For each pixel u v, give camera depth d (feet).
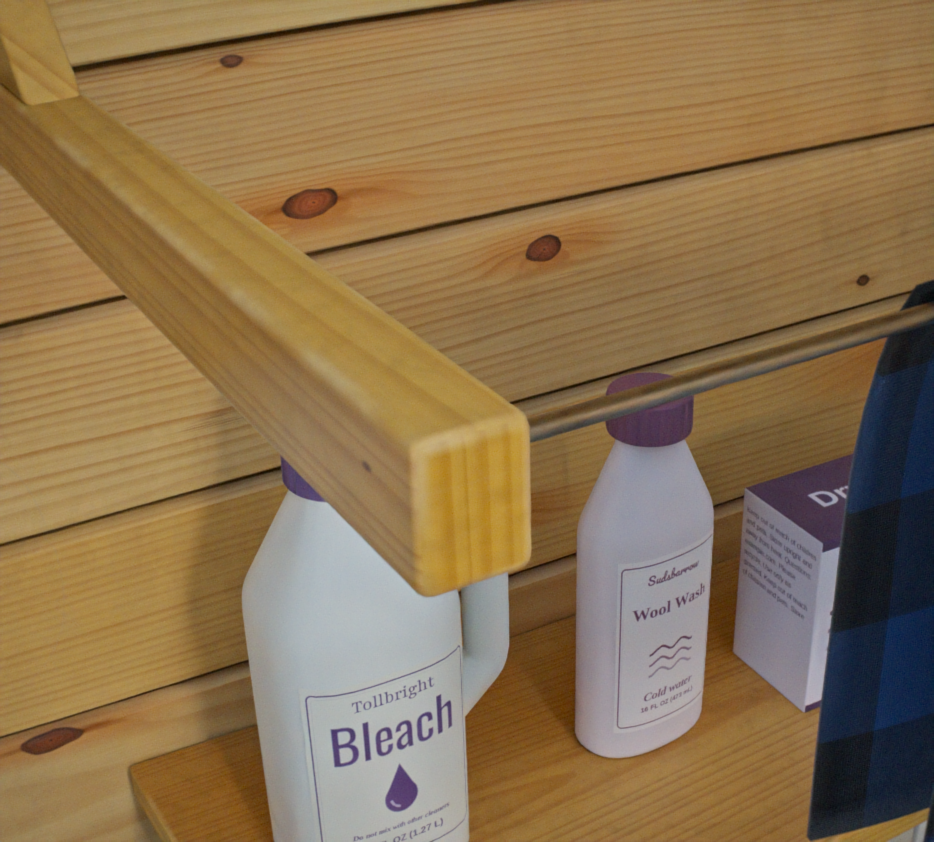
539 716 2.695
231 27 2.184
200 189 1.162
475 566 0.825
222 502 2.499
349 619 2.056
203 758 2.616
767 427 3.053
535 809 2.473
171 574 2.505
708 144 2.697
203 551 2.518
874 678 1.267
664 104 2.615
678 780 2.521
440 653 2.148
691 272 2.794
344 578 2.053
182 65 2.175
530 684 2.781
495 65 2.424
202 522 2.495
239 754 2.625
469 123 2.444
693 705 2.607
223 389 1.040
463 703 2.245
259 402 0.977
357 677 2.085
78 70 2.124
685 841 2.385
